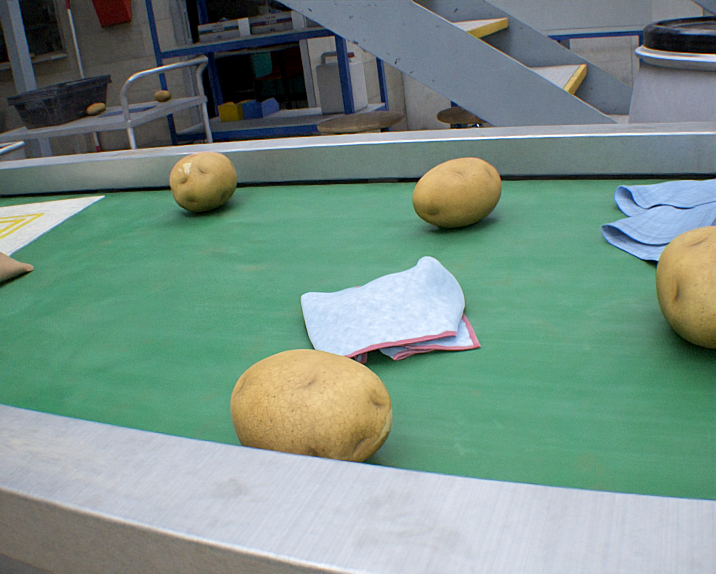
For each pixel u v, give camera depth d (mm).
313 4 2017
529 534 223
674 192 663
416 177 857
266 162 923
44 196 1083
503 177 848
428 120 4987
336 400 321
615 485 311
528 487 245
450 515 238
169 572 255
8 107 5323
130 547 258
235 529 244
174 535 245
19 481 283
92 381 472
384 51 2000
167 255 711
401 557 222
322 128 2479
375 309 468
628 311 470
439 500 246
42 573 410
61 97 2877
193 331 530
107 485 275
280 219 777
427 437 368
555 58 2516
